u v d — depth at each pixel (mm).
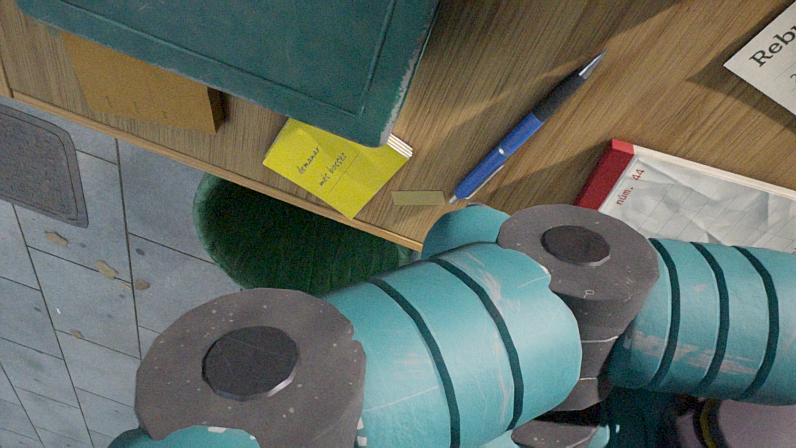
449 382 73
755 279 86
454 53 316
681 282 86
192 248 1781
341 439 64
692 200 339
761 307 84
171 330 72
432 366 72
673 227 356
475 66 318
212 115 370
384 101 242
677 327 85
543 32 296
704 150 323
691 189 333
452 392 73
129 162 1559
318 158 383
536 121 323
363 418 68
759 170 324
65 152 1589
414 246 437
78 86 398
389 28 218
